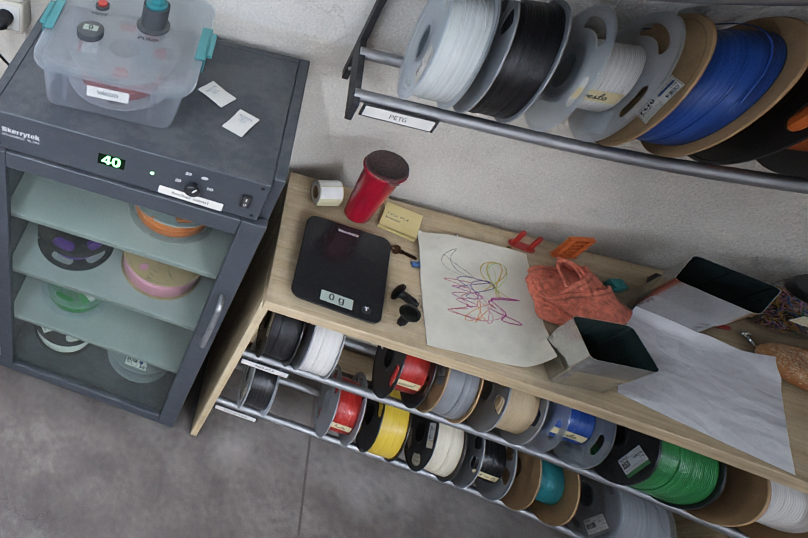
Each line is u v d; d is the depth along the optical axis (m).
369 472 1.938
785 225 1.314
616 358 1.230
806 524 1.396
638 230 1.400
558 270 1.355
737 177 1.050
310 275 1.359
